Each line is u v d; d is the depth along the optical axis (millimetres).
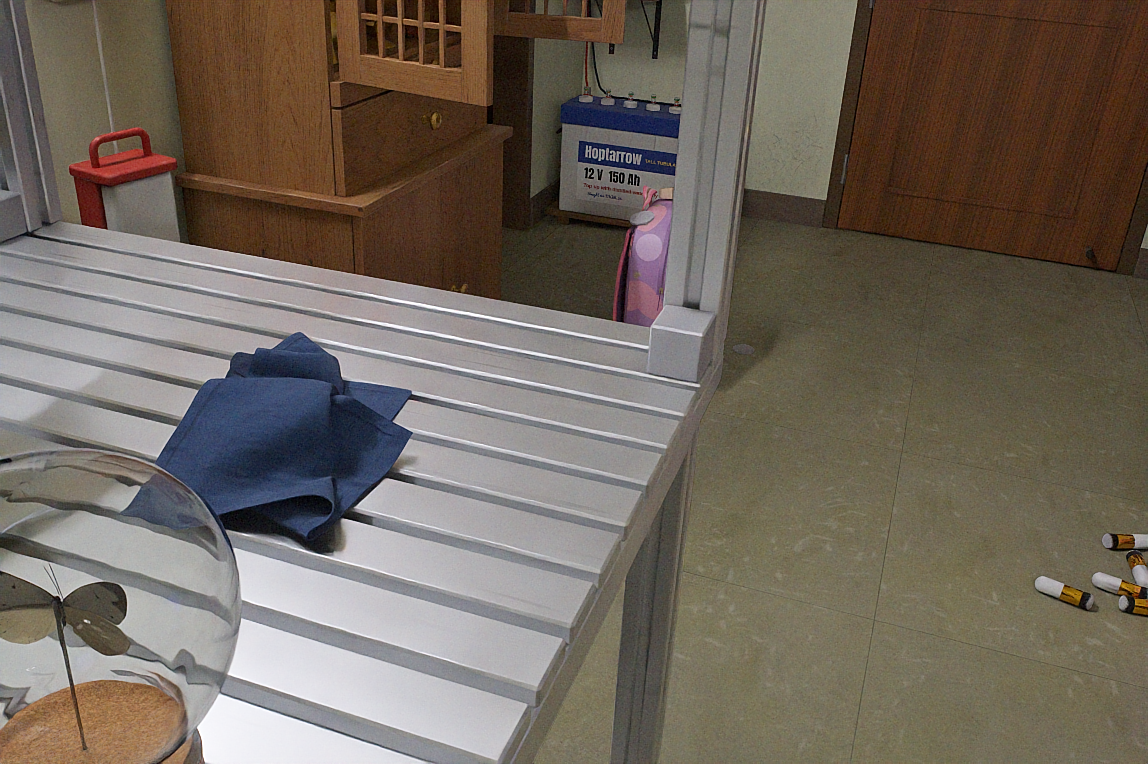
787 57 3451
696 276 701
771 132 3575
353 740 399
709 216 672
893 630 1746
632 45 3617
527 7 2061
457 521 531
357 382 659
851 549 1948
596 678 1616
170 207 1390
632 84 3676
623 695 864
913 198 3499
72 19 1535
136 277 805
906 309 3012
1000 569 1910
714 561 1897
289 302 771
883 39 3321
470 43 1482
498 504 558
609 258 3279
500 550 515
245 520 524
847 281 3192
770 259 3336
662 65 3610
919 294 3123
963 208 3455
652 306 2353
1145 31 3052
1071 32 3124
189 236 1859
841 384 2561
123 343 698
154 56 1712
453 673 441
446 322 751
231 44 1672
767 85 3513
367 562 498
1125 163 3222
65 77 1545
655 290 2334
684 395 666
